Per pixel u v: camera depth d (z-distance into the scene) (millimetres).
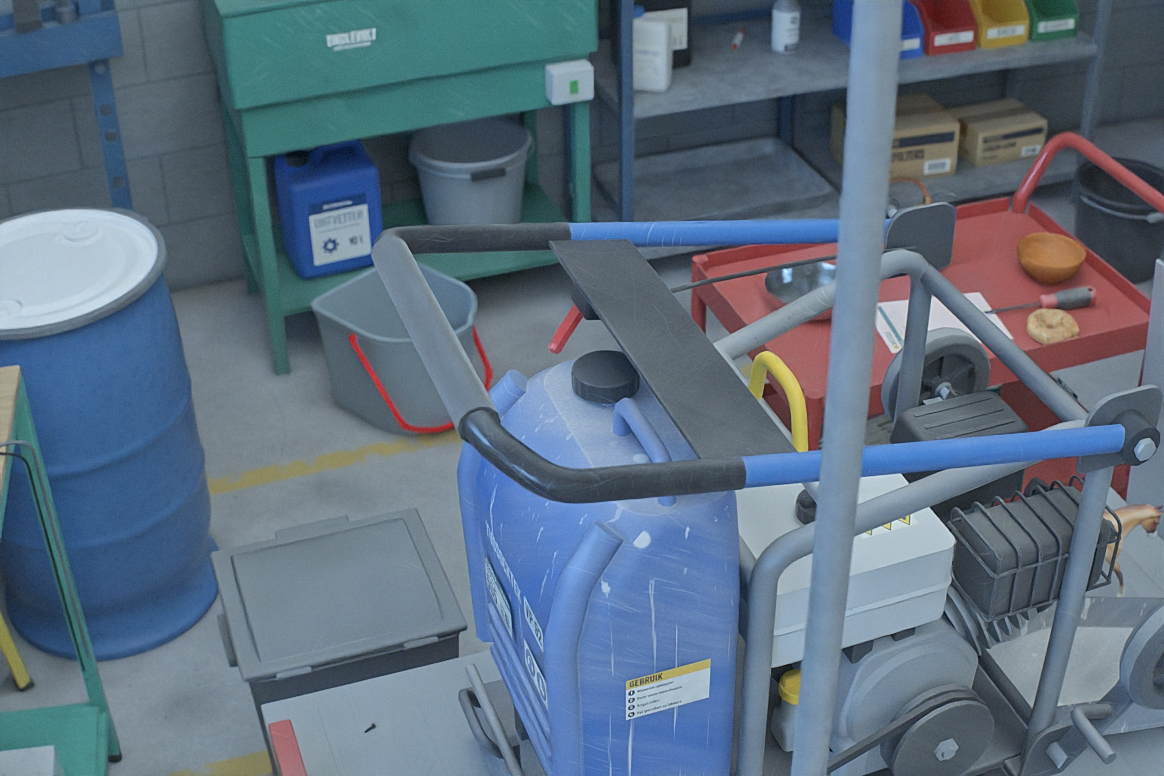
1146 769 1881
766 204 4172
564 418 1533
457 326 3733
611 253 1610
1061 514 1591
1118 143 4872
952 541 1564
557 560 1445
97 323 2670
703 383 1410
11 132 3801
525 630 1571
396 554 2422
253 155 3516
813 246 2777
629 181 3949
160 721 2878
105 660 3012
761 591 1468
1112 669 1989
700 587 1433
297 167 3764
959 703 1592
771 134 4576
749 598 1486
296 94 3454
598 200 4310
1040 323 2510
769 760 1755
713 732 1543
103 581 2908
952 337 1948
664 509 1414
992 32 4190
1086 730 1586
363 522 2518
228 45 3343
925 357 1940
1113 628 2073
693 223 1679
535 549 1493
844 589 986
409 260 1457
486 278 4211
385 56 3479
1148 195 2592
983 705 1611
